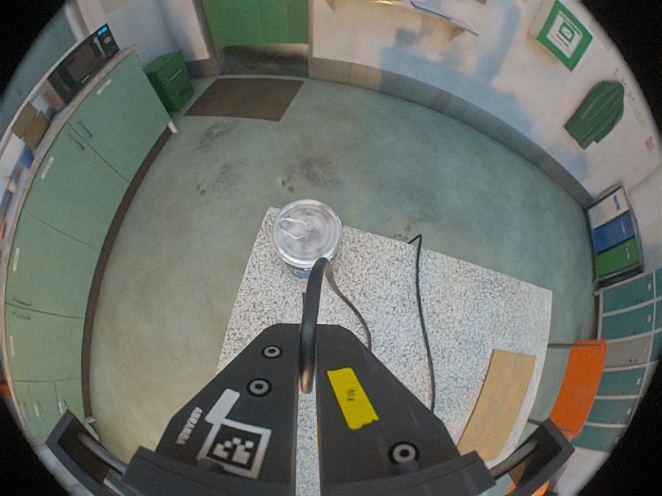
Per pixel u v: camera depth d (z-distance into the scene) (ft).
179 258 3.630
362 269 1.213
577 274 3.758
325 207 0.917
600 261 3.430
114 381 2.714
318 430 0.177
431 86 4.376
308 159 4.314
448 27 2.606
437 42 3.115
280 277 1.187
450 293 1.182
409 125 4.777
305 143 4.445
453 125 4.940
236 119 4.683
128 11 1.470
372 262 1.227
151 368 2.959
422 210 4.059
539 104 2.996
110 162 2.826
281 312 1.132
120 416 2.434
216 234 3.790
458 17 2.234
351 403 0.171
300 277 1.115
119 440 2.148
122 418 2.428
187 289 3.471
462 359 1.061
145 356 3.018
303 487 0.788
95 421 2.141
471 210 4.124
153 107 3.369
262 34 4.053
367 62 4.341
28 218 1.084
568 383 1.098
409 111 4.962
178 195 4.021
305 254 0.858
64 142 1.510
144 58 3.259
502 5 1.288
